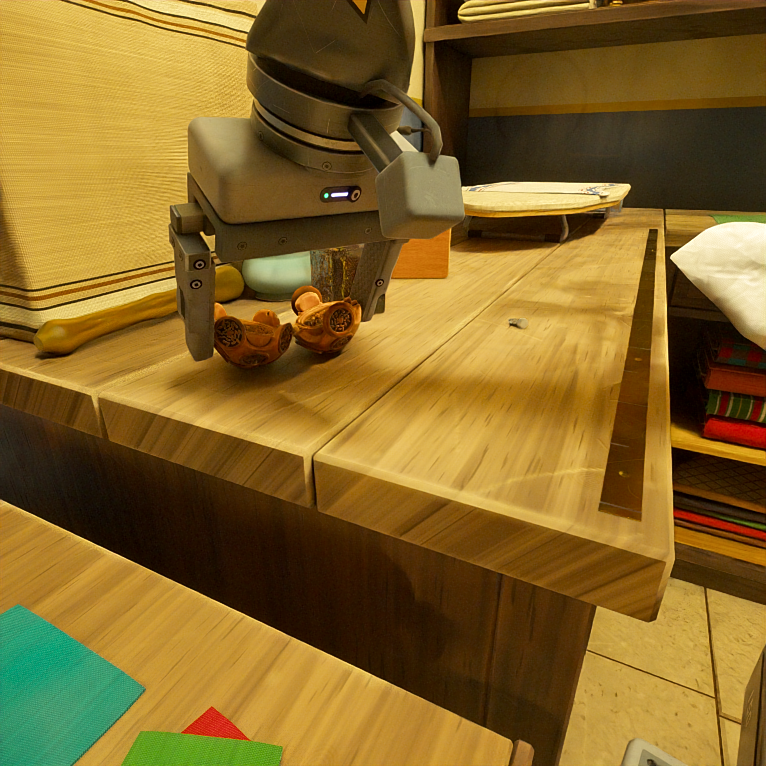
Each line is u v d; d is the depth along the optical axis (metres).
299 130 0.209
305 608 0.303
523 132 1.463
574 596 0.194
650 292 0.505
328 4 0.178
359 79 0.195
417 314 0.437
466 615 0.244
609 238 0.858
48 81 0.325
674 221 1.093
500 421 0.258
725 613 1.193
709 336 1.154
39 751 0.197
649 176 1.366
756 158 1.253
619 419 0.258
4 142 0.312
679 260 0.970
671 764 0.667
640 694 1.013
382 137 0.196
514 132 1.473
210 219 0.232
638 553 0.175
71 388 0.301
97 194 0.368
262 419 0.260
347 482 0.226
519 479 0.211
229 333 0.294
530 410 0.270
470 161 1.558
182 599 0.267
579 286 0.533
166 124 0.404
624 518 0.188
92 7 0.349
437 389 0.294
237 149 0.214
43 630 0.247
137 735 0.204
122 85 0.367
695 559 1.219
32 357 0.343
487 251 0.737
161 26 0.398
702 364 1.157
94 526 0.388
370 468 0.219
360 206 0.255
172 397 0.285
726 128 1.257
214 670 0.230
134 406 0.279
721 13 1.001
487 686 0.259
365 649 0.291
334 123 0.203
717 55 1.215
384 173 0.180
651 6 0.998
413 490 0.210
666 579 0.176
